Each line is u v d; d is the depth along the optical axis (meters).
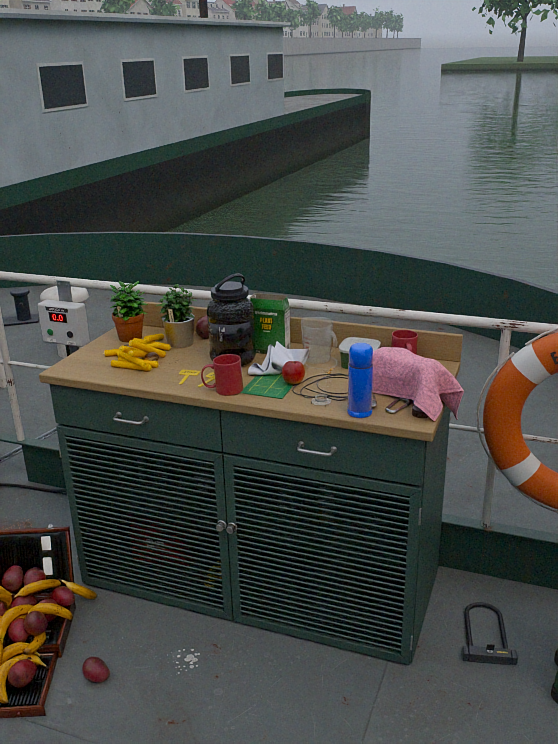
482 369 4.371
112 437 2.349
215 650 2.379
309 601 2.331
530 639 2.393
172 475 2.323
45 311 2.823
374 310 2.427
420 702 2.174
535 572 2.609
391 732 2.081
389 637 2.283
